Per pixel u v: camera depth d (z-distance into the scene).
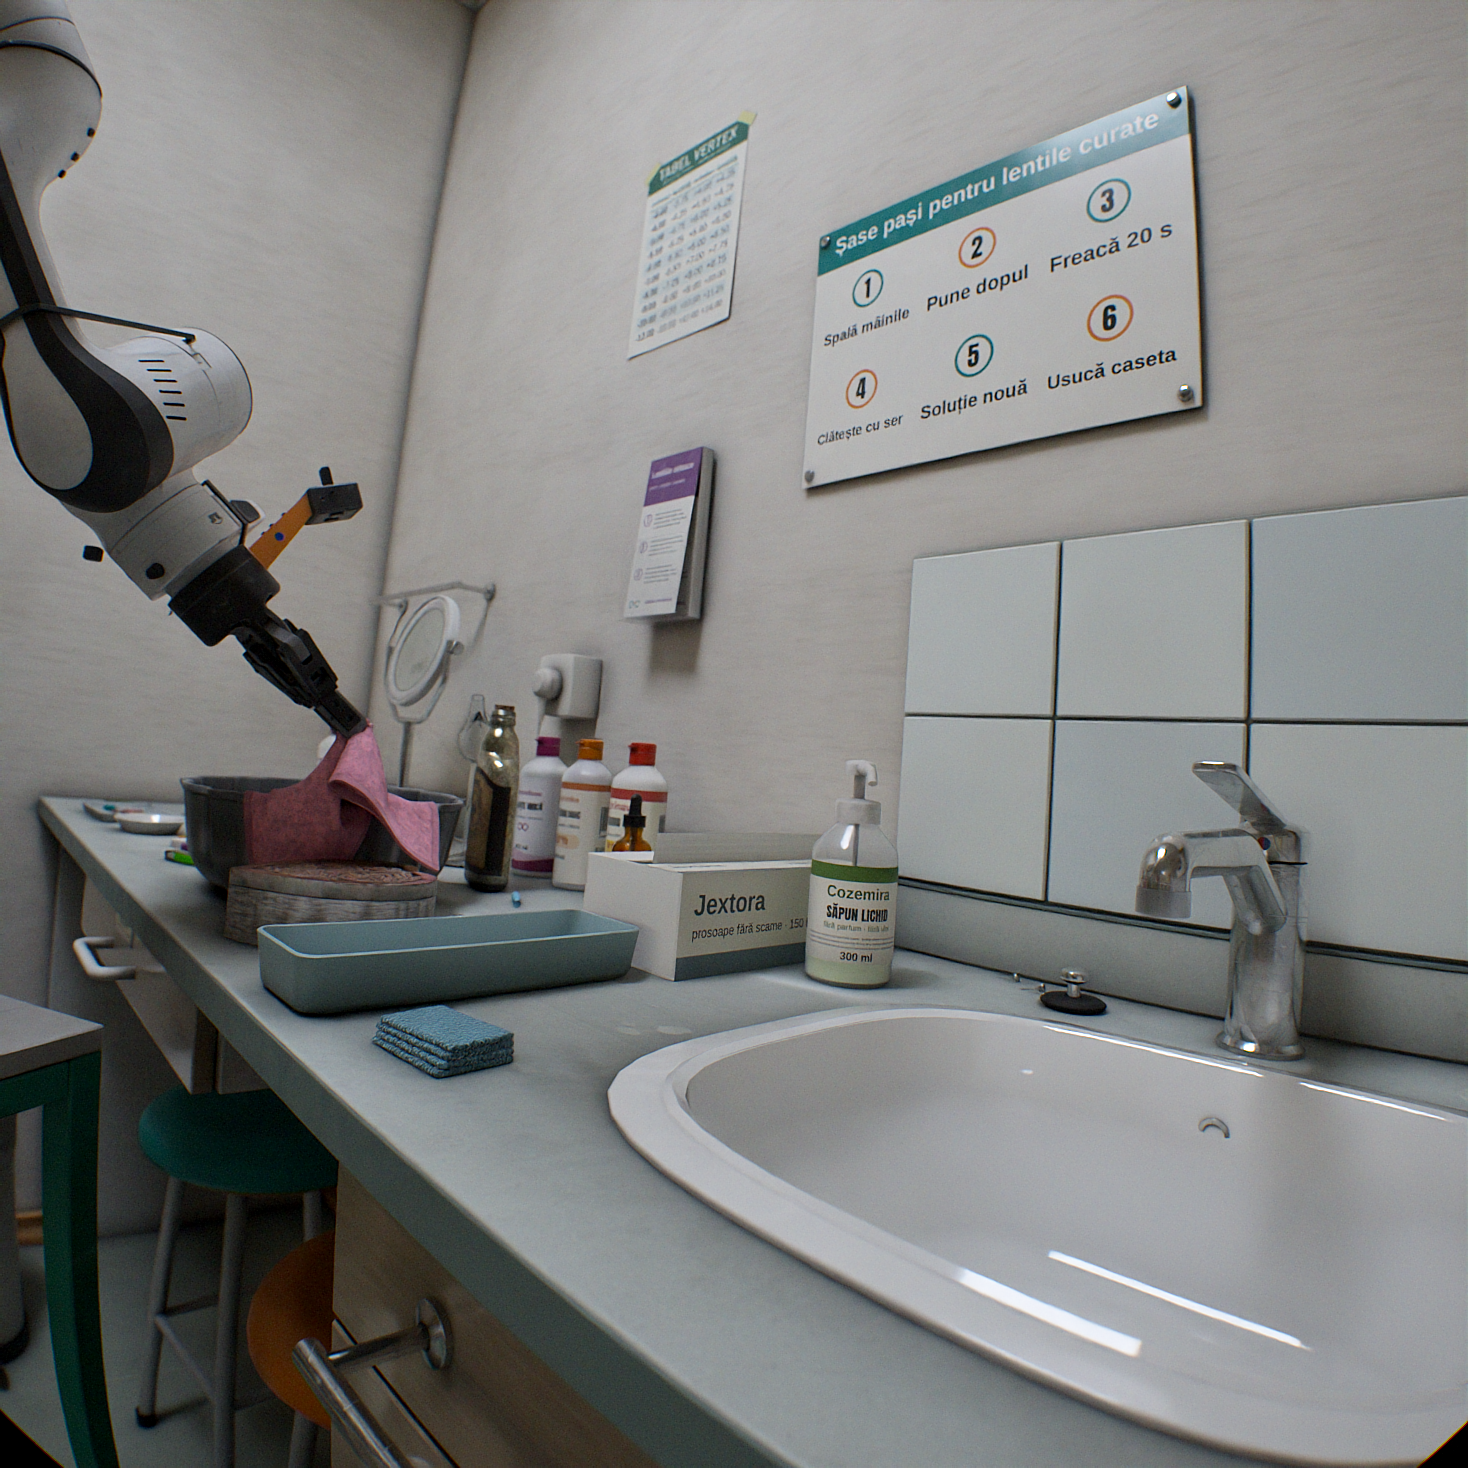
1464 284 0.558
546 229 1.507
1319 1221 0.419
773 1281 0.260
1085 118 0.791
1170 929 0.641
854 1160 0.503
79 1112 0.483
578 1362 0.236
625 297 1.298
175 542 0.636
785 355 1.038
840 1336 0.233
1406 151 0.590
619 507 1.237
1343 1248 0.403
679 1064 0.440
